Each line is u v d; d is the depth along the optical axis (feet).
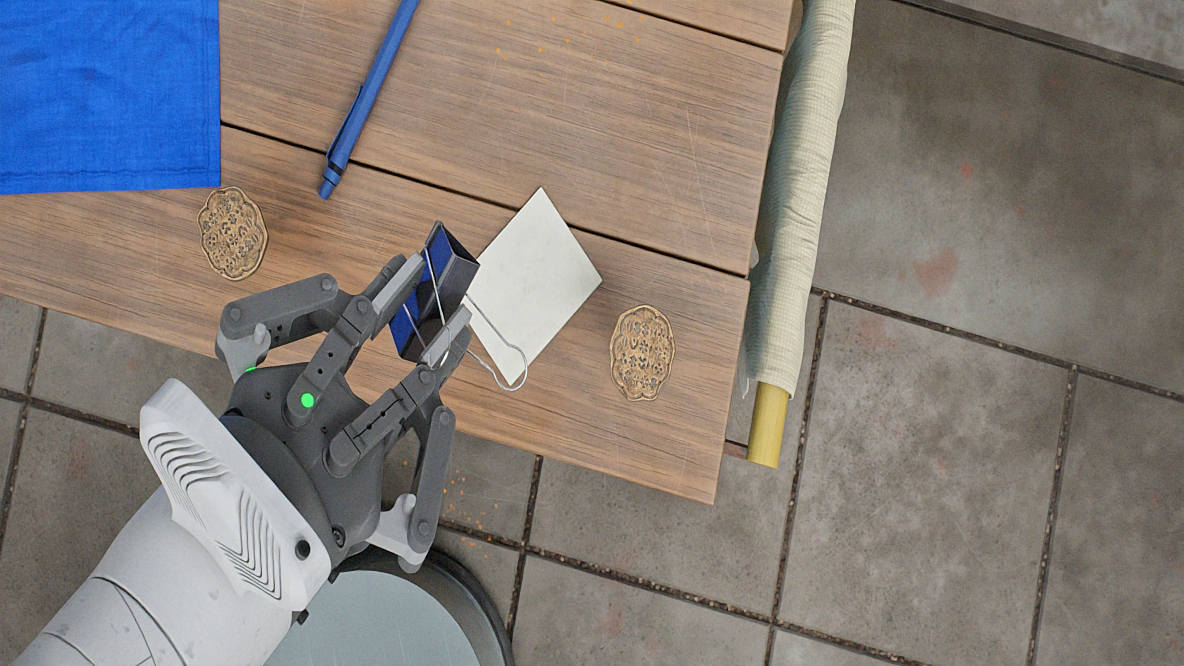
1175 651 5.392
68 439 5.439
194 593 1.913
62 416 5.444
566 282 3.026
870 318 5.474
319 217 3.041
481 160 3.049
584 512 5.427
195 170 3.043
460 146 3.051
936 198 5.496
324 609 4.420
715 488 3.007
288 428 2.155
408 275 2.348
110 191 3.044
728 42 3.065
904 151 5.507
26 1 3.065
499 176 3.047
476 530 5.435
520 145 3.051
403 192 3.044
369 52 3.063
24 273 3.033
